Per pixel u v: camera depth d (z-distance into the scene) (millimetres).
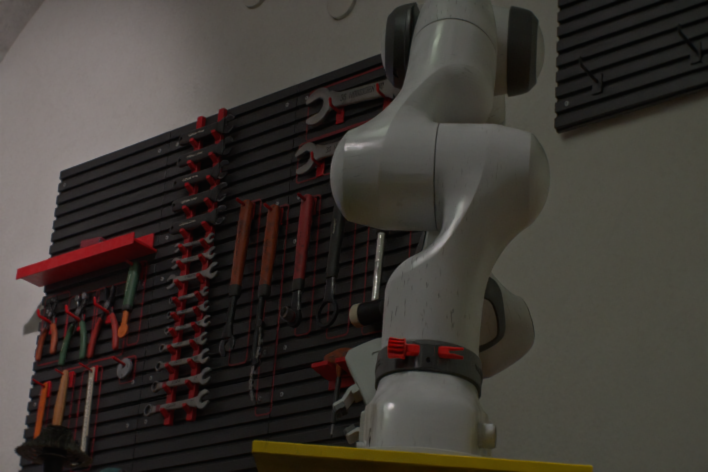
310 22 3669
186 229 3659
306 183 3471
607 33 3030
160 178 3823
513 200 1774
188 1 4012
